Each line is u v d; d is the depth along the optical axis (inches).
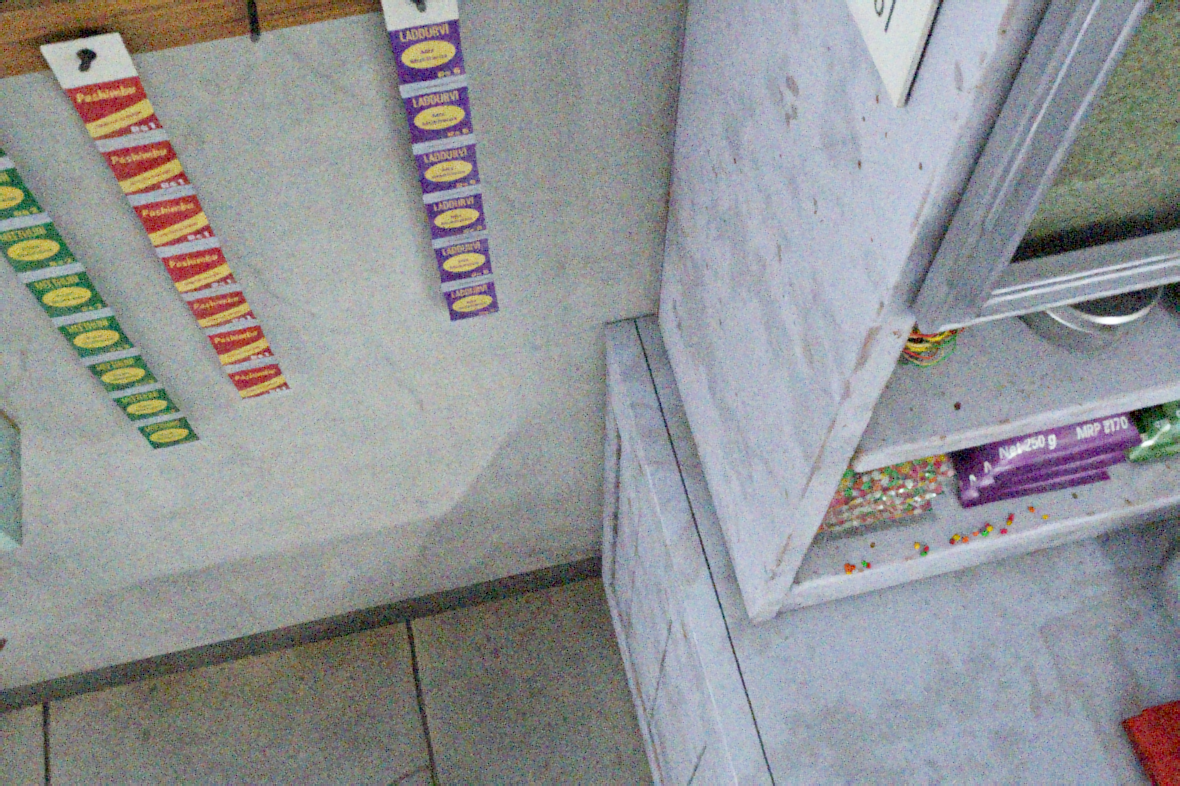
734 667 39.58
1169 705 38.18
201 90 30.44
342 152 33.81
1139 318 28.13
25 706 68.94
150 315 38.41
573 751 68.14
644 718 65.53
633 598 59.97
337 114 32.42
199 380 42.55
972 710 38.93
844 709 38.94
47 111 29.78
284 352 42.29
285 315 40.27
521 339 45.51
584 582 72.95
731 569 41.22
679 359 42.90
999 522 37.86
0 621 57.23
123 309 37.78
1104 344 29.18
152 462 47.01
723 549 41.57
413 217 37.25
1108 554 41.52
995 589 40.91
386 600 67.64
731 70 28.44
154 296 37.57
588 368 48.89
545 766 67.73
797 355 28.02
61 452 44.63
